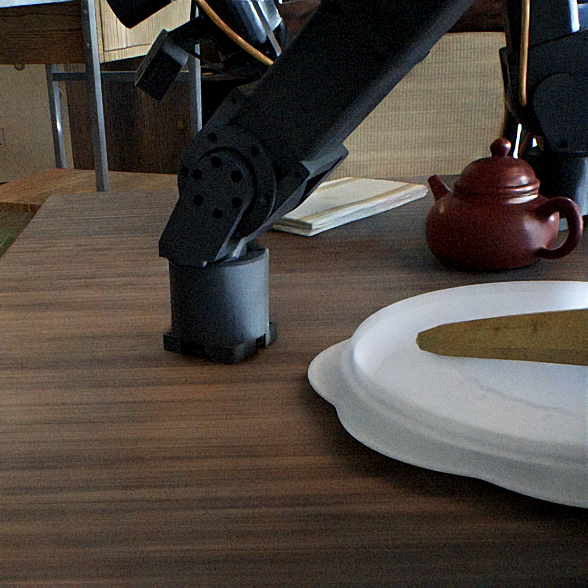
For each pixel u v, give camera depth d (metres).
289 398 0.508
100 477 0.441
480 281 0.666
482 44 1.347
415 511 0.397
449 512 0.394
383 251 0.749
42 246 0.830
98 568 0.373
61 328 0.632
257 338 0.579
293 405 0.499
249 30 0.761
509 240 0.654
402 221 0.829
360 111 0.468
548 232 0.661
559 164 0.749
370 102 0.468
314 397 0.507
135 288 0.702
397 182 0.922
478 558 0.363
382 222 0.831
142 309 0.657
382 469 0.431
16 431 0.492
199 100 2.456
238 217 0.502
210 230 0.512
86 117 4.097
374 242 0.774
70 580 0.367
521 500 0.399
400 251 0.746
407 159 1.397
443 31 0.452
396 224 0.821
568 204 0.632
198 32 0.785
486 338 0.449
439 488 0.412
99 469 0.448
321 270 0.713
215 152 0.502
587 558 0.359
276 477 0.430
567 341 0.433
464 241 0.665
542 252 0.661
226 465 0.444
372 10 0.431
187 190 0.508
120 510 0.413
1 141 4.619
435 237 0.686
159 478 0.437
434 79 1.362
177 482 0.432
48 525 0.405
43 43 2.123
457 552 0.368
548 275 0.668
